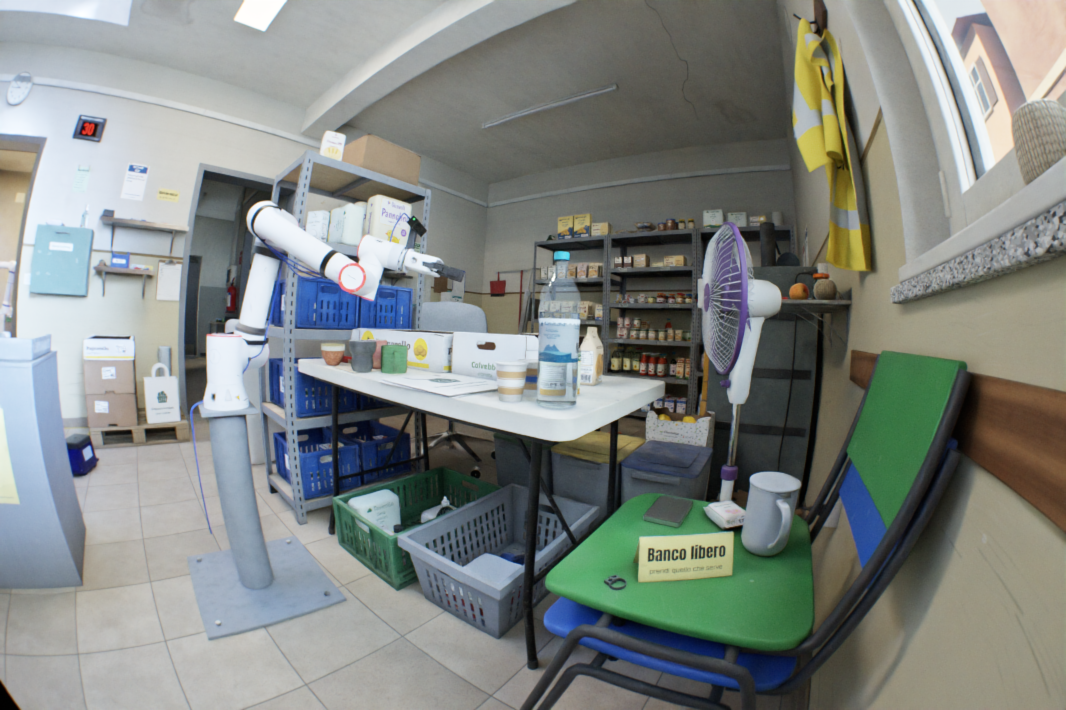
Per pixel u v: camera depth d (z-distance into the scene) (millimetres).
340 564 1125
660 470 1312
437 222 4714
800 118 832
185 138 2060
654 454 1479
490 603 868
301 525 1324
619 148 4190
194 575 756
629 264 3914
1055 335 127
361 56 2393
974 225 241
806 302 1064
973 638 125
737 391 944
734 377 952
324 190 1822
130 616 431
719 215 3431
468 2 1805
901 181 504
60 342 1253
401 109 3302
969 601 161
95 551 556
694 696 340
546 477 1597
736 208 3709
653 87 2910
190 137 2099
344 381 1102
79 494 766
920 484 268
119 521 796
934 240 474
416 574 1122
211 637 549
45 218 1040
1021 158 142
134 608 470
